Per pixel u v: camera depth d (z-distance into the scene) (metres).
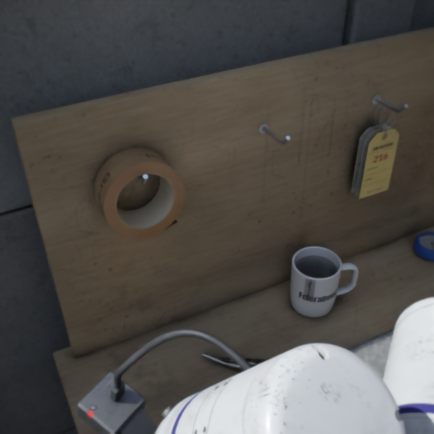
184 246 0.865
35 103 0.718
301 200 0.925
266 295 1.002
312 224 0.972
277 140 0.769
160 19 0.729
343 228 1.017
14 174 0.760
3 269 0.838
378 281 1.025
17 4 0.643
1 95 0.693
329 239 1.017
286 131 0.826
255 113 0.782
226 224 0.879
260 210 0.895
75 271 0.798
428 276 1.033
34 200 0.704
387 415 0.318
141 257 0.839
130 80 0.759
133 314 0.900
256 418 0.292
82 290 0.824
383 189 0.948
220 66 0.809
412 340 0.449
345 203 0.980
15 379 0.978
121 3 0.695
